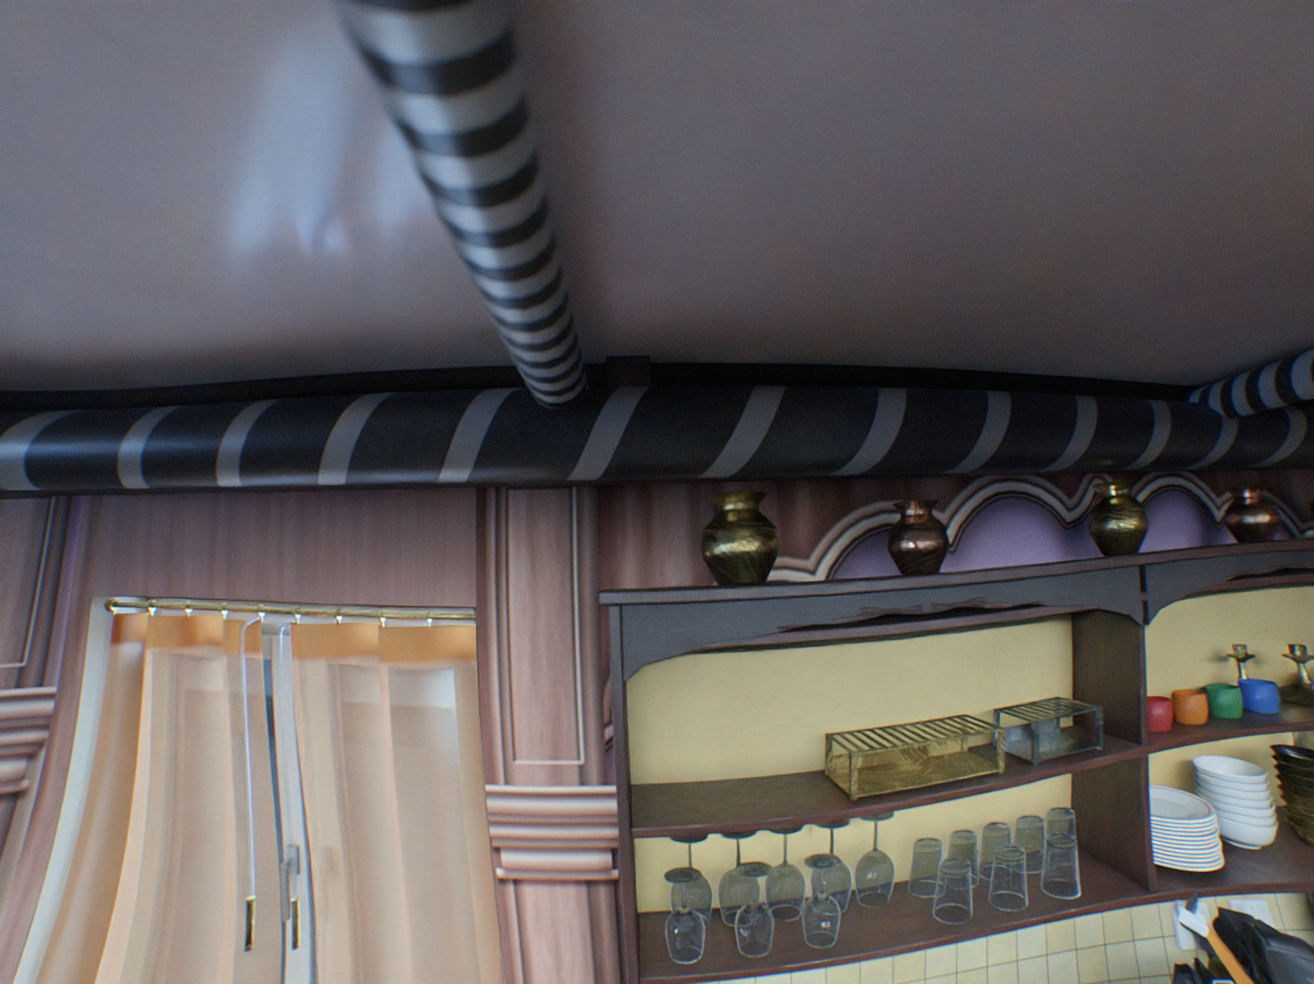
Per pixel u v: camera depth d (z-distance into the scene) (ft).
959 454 3.244
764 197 1.840
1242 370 3.375
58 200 1.471
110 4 0.978
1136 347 3.033
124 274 1.859
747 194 1.823
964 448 3.224
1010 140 1.476
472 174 1.186
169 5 0.976
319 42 1.075
